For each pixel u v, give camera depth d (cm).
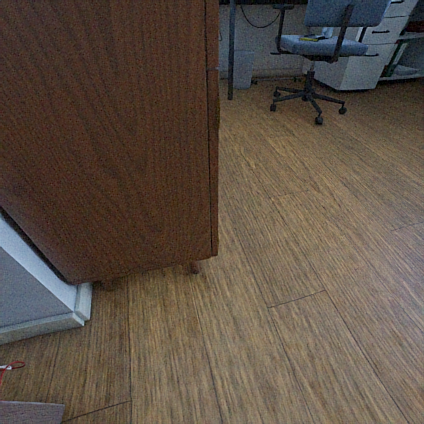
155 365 53.0
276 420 45.1
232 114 158.4
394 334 56.3
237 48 210.5
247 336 57.9
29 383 50.1
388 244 77.4
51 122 28.9
